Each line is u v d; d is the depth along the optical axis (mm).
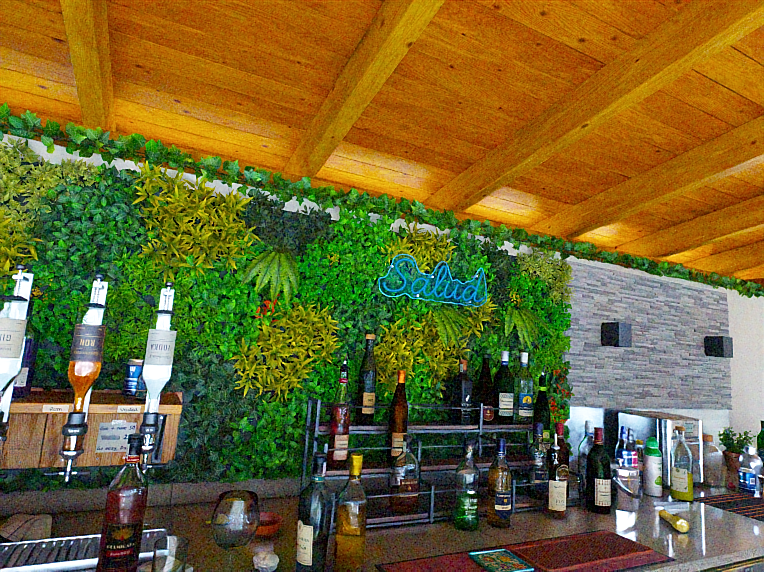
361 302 1925
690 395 2834
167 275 1583
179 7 1403
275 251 1754
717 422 2951
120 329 1496
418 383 1990
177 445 1579
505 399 2012
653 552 1421
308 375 1778
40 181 1443
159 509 1496
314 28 1477
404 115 1902
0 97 1805
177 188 1602
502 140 2071
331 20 1446
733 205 2686
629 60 1536
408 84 1724
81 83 1489
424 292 1991
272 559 1142
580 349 2452
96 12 1266
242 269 1677
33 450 1400
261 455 1660
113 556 1037
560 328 2375
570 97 1750
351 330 1857
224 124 1966
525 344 2274
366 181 2439
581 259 2557
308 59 1605
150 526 1359
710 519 1802
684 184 2138
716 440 2927
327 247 1843
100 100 1569
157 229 1563
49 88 1754
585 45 1539
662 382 2722
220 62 1621
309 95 1786
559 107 1794
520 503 1735
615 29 1475
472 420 2091
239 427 1646
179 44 1543
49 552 1154
